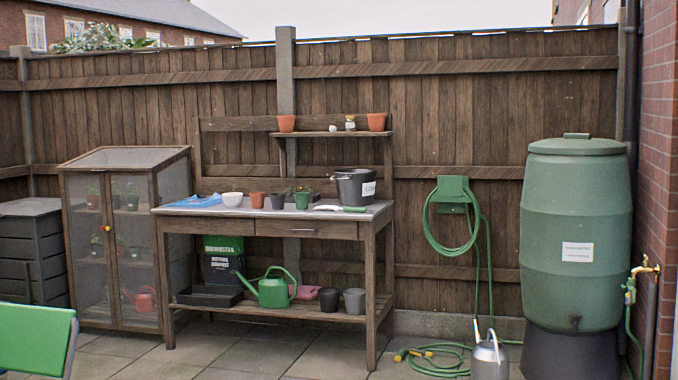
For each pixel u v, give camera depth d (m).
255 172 4.007
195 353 3.695
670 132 2.499
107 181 3.777
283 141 3.845
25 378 3.387
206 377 3.365
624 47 3.283
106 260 3.867
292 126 3.752
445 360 3.508
